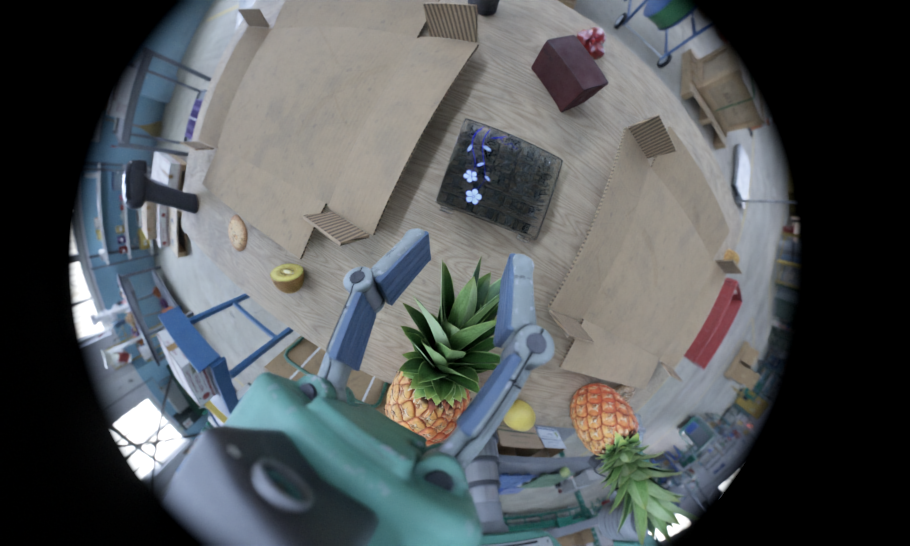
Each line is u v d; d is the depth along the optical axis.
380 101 0.178
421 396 0.163
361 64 0.165
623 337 0.227
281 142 0.195
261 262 0.248
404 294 0.237
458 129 0.186
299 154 0.199
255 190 0.206
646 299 0.208
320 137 0.192
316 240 0.230
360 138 0.190
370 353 0.267
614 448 0.138
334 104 0.181
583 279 0.200
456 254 0.220
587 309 0.220
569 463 0.684
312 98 0.178
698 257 0.177
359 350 0.070
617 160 0.155
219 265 0.263
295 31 0.143
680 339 0.214
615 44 0.118
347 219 0.208
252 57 0.151
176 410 1.689
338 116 0.185
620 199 0.172
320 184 0.207
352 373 0.903
